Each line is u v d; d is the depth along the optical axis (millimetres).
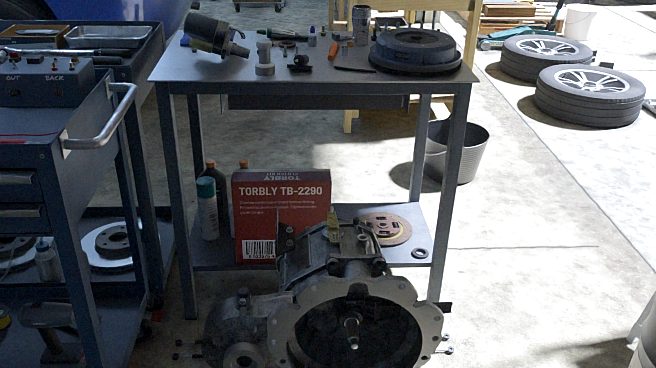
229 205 2261
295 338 1269
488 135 2821
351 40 1918
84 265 1295
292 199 1833
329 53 1724
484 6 5383
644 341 1324
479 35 4870
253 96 1623
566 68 3835
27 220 1202
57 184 1160
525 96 3915
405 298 1157
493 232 2495
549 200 2737
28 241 2053
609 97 3385
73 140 1179
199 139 2131
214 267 1935
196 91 1588
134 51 1798
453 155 1730
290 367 1234
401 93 1624
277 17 5619
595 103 3402
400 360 1305
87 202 1334
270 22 5450
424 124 2150
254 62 1698
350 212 2236
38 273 1905
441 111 3655
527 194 2782
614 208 2688
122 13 2956
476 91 3978
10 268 1971
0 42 1762
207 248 2015
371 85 1607
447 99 3287
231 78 1576
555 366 1847
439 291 1988
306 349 1310
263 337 1268
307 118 3515
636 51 4886
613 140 3335
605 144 3286
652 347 1288
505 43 4304
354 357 1355
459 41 5033
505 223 2558
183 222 1795
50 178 1153
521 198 2748
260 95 1623
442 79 1605
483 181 2883
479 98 3865
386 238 2073
